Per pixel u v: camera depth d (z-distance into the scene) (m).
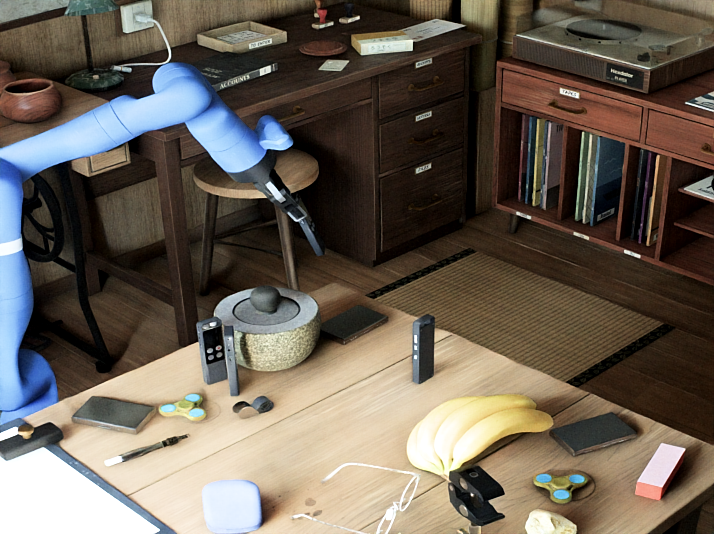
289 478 1.637
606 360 3.072
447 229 3.685
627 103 3.150
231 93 2.974
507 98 3.423
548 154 3.488
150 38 3.249
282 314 1.844
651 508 1.565
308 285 3.441
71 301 3.380
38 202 2.930
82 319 3.293
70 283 3.417
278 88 2.998
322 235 3.618
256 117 2.966
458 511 1.484
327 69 3.110
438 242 3.657
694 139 3.056
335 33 3.379
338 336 1.931
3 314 1.903
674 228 3.296
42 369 2.041
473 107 3.621
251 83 3.034
